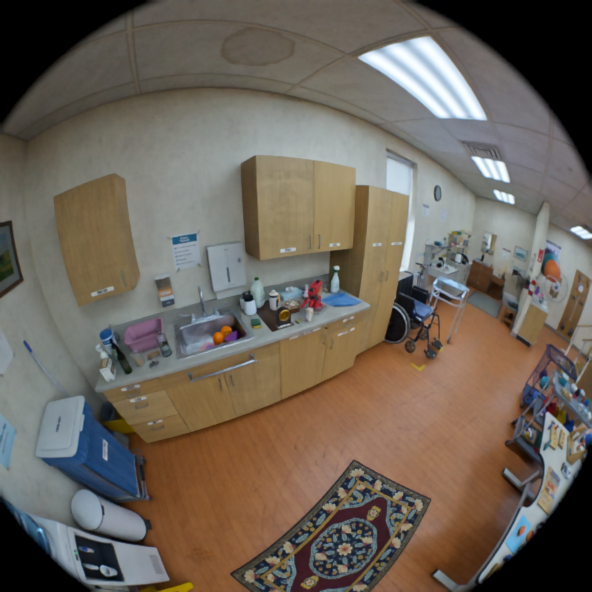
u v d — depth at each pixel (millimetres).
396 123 1441
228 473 1324
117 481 765
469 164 1806
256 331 1529
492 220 3612
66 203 663
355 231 1763
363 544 725
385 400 1910
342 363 2122
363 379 2202
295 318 1674
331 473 1314
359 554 655
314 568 606
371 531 808
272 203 1335
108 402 1499
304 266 2098
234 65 668
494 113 419
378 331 2452
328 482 1246
